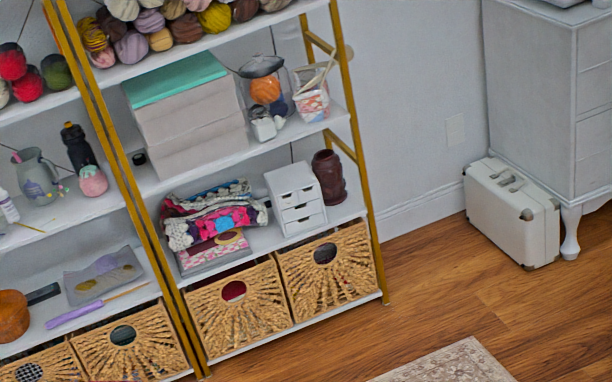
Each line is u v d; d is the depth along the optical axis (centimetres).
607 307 228.4
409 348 237.5
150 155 205.6
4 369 227.8
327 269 242.0
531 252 244.4
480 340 231.9
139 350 239.0
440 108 261.1
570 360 216.5
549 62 216.9
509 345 227.2
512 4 222.3
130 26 197.2
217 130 207.0
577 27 200.1
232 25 195.8
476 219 271.5
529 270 248.9
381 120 257.3
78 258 254.3
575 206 234.9
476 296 247.6
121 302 229.1
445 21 243.9
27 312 230.0
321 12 231.0
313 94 207.6
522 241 244.2
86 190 212.2
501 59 241.0
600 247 249.8
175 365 245.5
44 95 193.0
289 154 254.7
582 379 210.1
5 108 193.4
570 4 206.5
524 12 217.2
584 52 206.8
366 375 233.4
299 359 247.1
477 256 263.1
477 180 258.7
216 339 244.2
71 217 209.4
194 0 187.1
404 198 277.8
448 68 253.5
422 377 226.0
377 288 251.8
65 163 234.9
